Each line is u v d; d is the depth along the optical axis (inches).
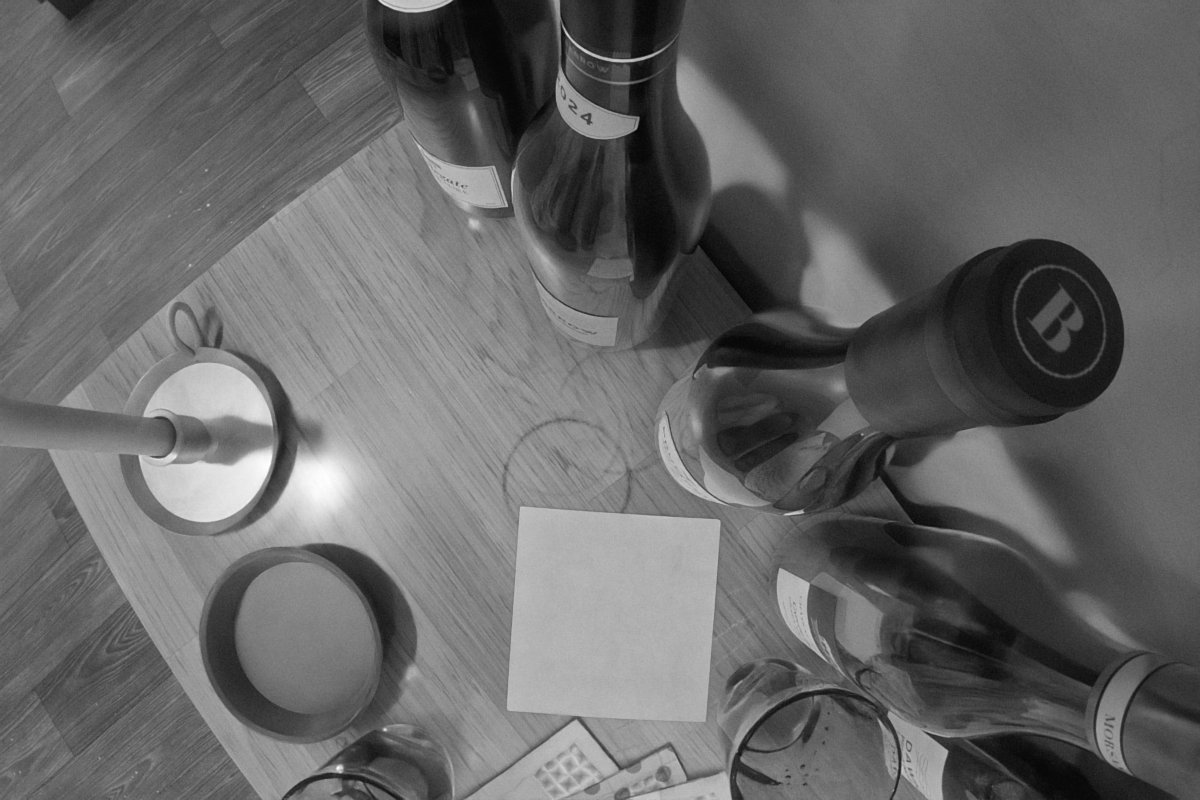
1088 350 3.56
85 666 47.79
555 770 14.07
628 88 6.12
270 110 53.59
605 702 14.43
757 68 10.08
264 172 52.89
